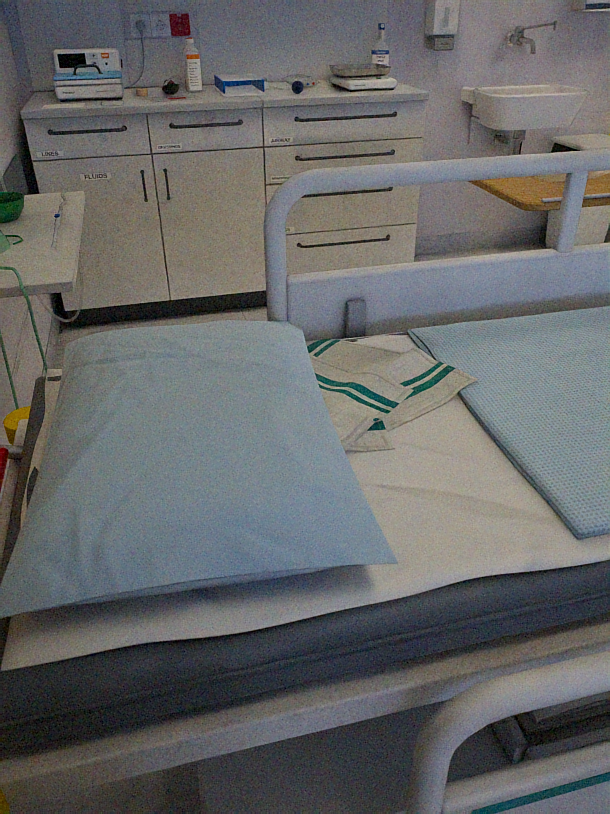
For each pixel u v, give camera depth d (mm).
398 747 1056
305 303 1200
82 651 629
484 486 830
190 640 646
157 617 663
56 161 2572
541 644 744
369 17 3069
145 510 651
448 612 681
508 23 3238
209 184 2755
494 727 1069
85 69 2704
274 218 1106
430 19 3077
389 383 1032
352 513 673
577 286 1327
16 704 598
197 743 663
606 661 685
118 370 868
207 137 2661
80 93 2617
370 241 3016
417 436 924
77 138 2549
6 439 1764
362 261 3100
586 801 810
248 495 666
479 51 3271
